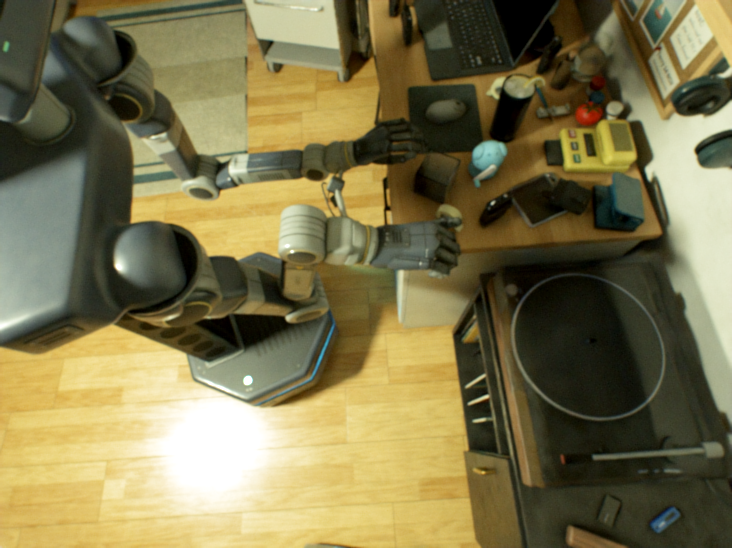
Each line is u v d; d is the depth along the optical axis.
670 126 0.889
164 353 1.621
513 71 1.104
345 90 2.087
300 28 1.843
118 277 0.474
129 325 0.900
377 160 0.870
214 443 1.485
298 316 0.815
